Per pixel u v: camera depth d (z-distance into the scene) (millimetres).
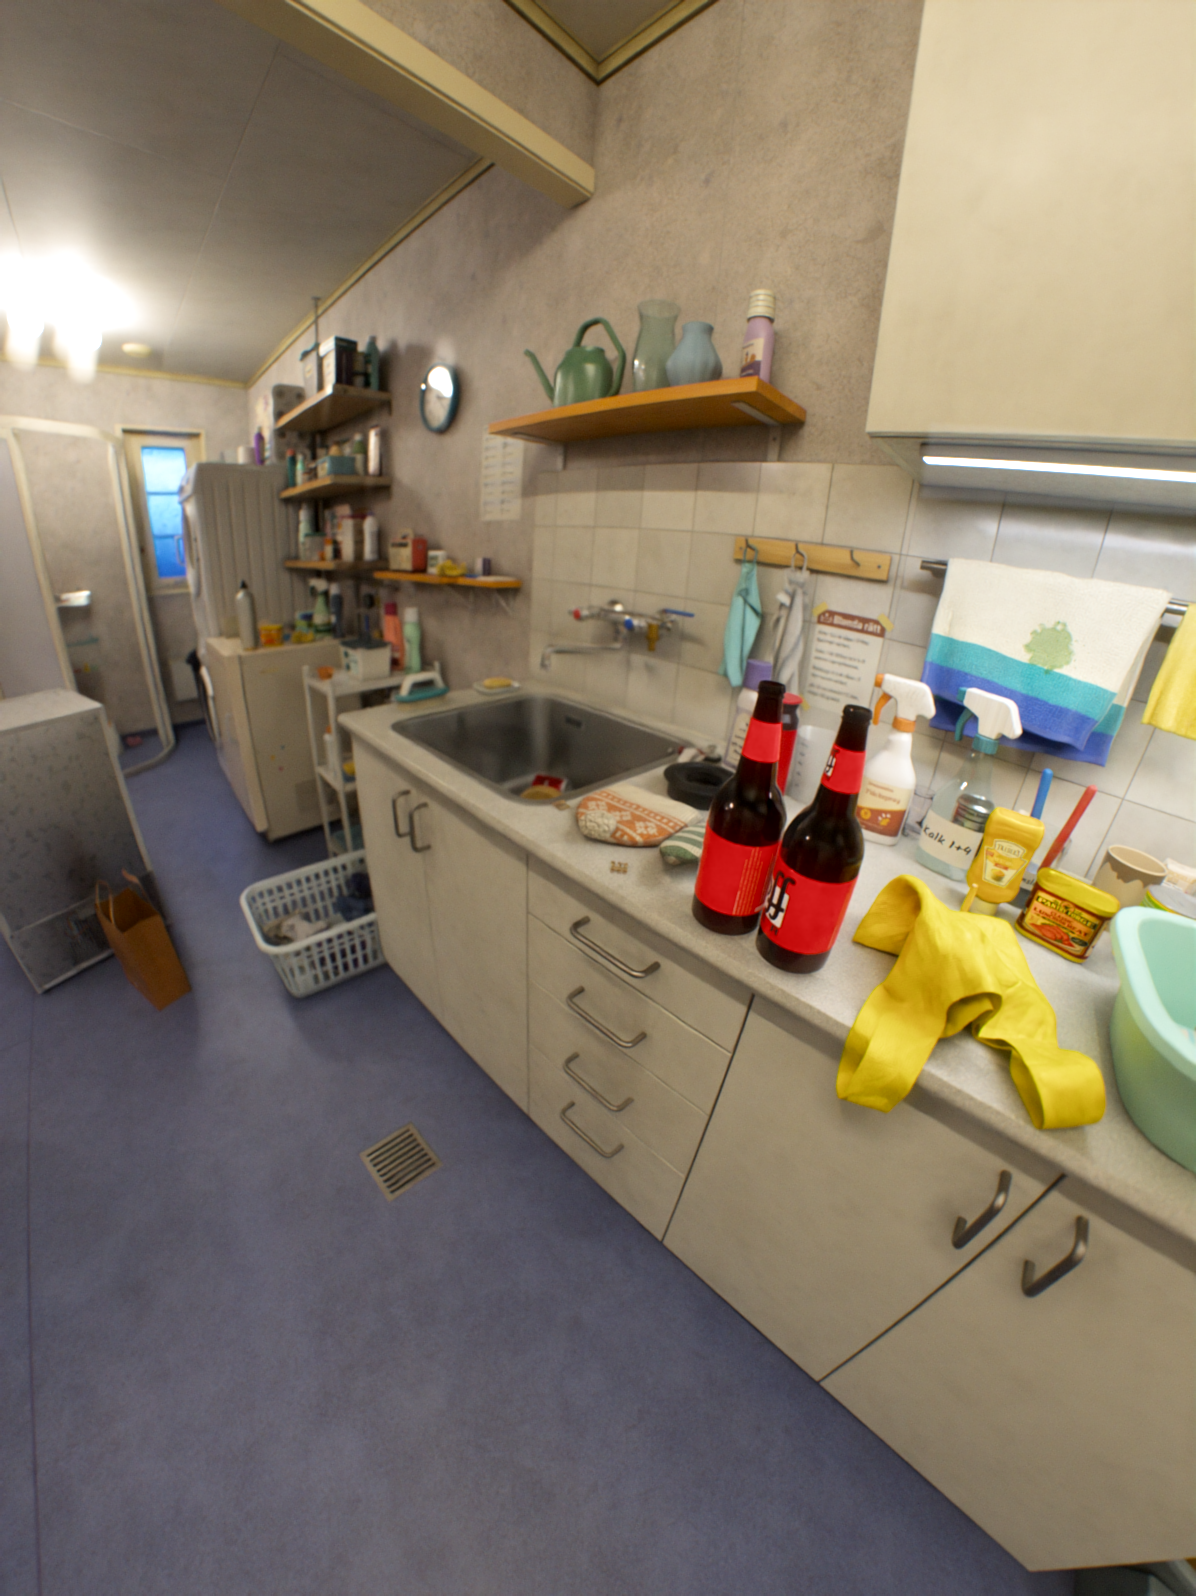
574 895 770
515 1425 675
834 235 718
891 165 626
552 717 1463
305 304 2027
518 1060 1072
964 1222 436
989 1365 446
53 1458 536
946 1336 480
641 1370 759
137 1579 455
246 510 2188
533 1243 960
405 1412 675
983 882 622
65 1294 724
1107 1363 355
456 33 687
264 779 2159
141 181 1143
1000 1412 445
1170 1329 314
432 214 1374
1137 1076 353
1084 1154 333
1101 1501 374
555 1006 896
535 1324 819
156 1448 575
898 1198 494
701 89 763
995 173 373
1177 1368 313
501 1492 596
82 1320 697
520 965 942
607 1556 538
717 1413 700
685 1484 614
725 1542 553
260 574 2345
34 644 2205
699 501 1064
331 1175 1039
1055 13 301
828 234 724
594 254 1045
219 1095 1168
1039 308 391
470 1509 575
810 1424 681
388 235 1539
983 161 376
